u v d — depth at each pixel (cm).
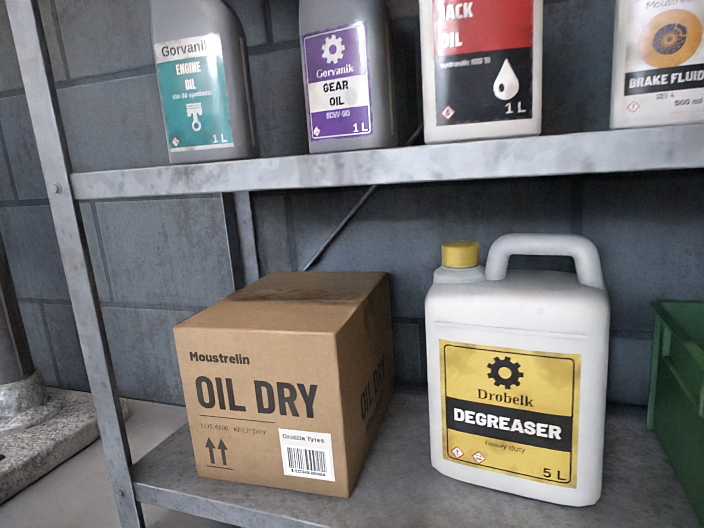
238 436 55.2
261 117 78.2
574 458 47.4
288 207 80.5
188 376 55.2
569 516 48.2
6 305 85.3
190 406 56.2
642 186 61.4
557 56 61.3
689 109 41.4
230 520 54.1
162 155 87.1
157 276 94.4
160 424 94.5
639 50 41.9
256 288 68.2
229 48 52.1
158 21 52.9
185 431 69.2
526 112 42.1
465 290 49.6
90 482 78.2
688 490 48.4
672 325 51.5
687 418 48.5
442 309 50.1
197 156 55.3
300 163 40.5
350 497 53.2
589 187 63.6
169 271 93.0
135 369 103.0
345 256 78.8
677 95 41.5
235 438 55.4
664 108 42.1
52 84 51.5
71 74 89.8
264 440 54.2
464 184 69.4
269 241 83.4
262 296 63.7
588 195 63.9
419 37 66.7
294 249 82.1
